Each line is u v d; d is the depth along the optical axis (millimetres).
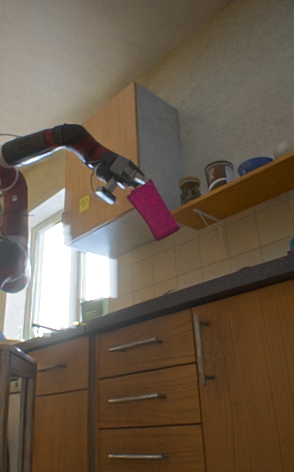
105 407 1273
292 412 865
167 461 1058
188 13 2259
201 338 1037
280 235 1639
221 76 2115
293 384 880
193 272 1910
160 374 1150
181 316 1149
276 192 1665
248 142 1877
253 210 1761
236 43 2099
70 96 2792
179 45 2441
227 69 2097
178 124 2254
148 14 2254
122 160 1387
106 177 1445
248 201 1722
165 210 1304
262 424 905
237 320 1019
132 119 2007
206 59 2234
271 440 881
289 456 844
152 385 1161
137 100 2055
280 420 879
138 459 1127
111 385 1279
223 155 1965
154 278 2084
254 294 1003
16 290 1502
